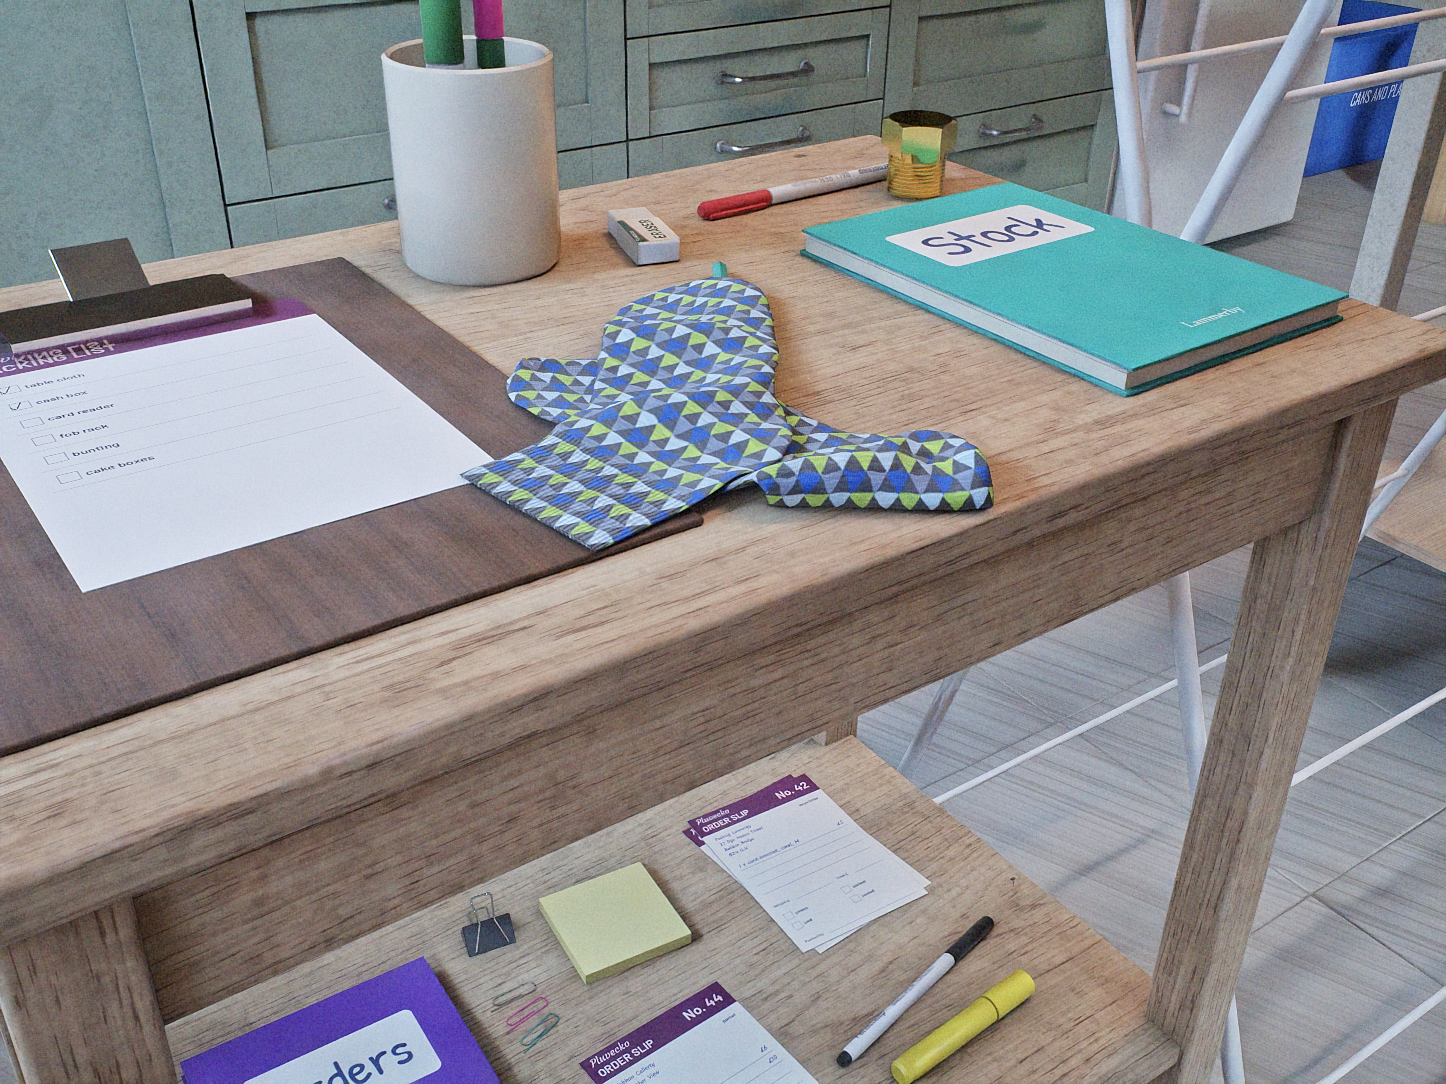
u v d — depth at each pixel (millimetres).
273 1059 848
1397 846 1484
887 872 1007
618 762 486
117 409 564
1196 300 659
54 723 394
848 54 2316
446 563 469
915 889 993
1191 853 829
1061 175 2731
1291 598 721
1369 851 1476
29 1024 385
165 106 1742
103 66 1692
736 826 1045
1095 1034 890
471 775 450
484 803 458
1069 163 2730
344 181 1910
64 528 484
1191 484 622
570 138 2078
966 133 2530
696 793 1077
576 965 925
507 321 659
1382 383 633
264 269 712
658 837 1035
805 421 565
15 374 590
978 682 1717
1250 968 1337
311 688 414
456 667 424
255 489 510
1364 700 1700
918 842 1035
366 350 620
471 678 420
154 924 404
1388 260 1428
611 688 436
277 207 1873
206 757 387
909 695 1692
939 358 630
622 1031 885
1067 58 2608
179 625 436
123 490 507
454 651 431
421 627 442
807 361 625
